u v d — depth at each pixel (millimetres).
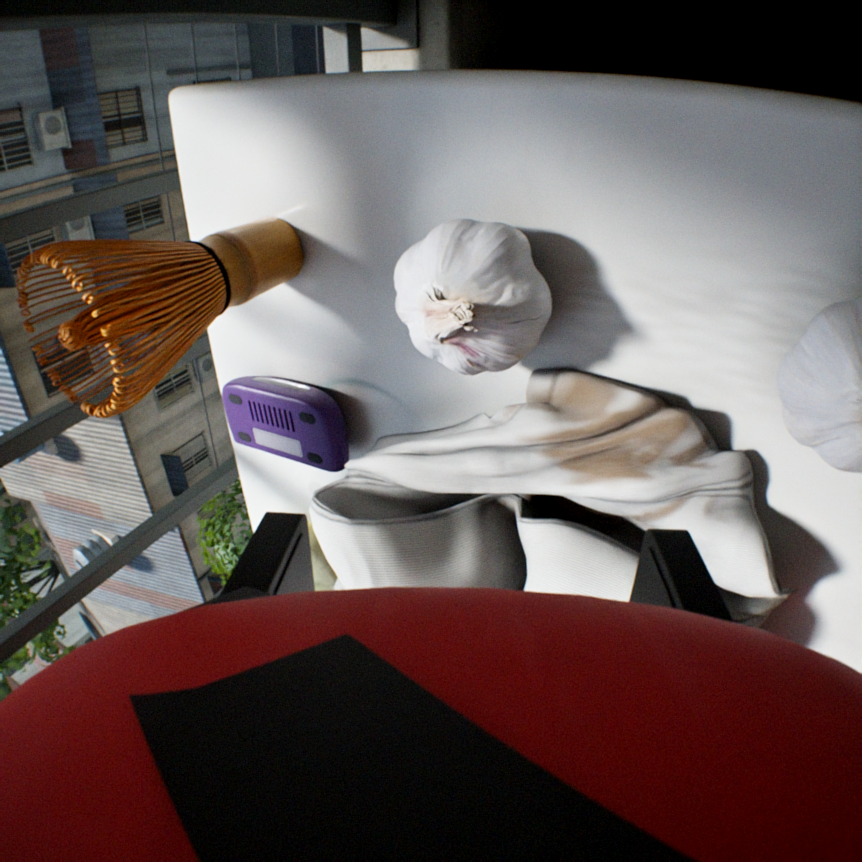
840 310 135
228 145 235
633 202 172
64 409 311
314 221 233
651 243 175
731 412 188
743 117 145
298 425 268
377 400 263
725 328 176
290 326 268
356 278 237
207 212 259
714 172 156
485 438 203
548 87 167
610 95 160
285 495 334
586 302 195
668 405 189
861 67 684
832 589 197
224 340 295
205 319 202
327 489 218
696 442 185
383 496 219
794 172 145
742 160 151
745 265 164
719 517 186
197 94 230
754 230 158
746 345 175
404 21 453
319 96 204
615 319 193
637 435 184
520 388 224
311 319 259
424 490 207
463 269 171
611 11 676
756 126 145
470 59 512
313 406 258
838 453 139
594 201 178
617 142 166
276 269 232
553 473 199
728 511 187
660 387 196
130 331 190
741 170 152
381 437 257
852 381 128
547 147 176
